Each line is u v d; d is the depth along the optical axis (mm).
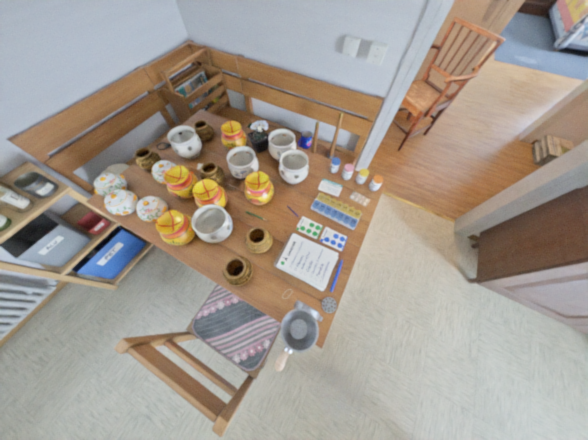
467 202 1825
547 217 1102
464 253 1588
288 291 722
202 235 717
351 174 950
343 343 1282
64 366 1202
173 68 1230
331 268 741
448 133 2282
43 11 868
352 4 903
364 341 1289
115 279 1393
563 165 1026
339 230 844
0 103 871
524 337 1314
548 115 2007
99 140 1199
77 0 936
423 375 1209
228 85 1546
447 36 1706
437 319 1357
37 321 1314
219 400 555
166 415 1105
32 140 966
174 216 747
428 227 1695
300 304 537
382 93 1126
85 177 1259
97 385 1162
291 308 695
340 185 958
